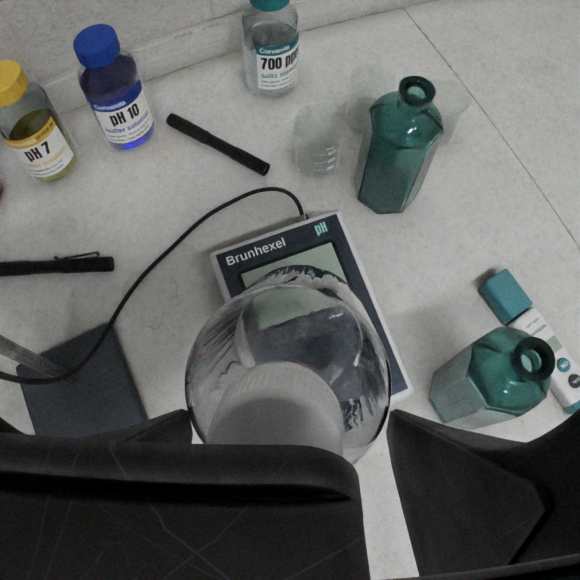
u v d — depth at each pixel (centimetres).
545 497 6.5
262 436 9.9
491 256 51.2
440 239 50.9
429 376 45.6
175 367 42.2
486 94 59.5
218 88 53.7
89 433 37.6
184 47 51.4
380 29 60.9
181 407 41.1
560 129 59.5
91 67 38.4
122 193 47.3
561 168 57.1
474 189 53.9
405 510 13.2
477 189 53.9
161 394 41.2
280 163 51.3
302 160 51.8
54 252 43.9
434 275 49.4
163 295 44.3
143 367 41.7
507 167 55.8
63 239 44.6
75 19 41.7
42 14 39.1
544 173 56.4
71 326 41.8
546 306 50.1
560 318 49.9
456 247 50.9
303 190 50.5
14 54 40.8
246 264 40.3
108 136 46.4
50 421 37.3
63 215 45.4
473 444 9.4
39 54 42.5
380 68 58.3
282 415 9.9
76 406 38.2
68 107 49.2
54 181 46.5
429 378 45.6
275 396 9.9
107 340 40.7
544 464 6.6
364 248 49.2
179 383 41.8
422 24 62.6
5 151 46.8
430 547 11.1
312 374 11.6
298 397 10.0
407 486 13.0
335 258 42.1
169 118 49.8
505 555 7.4
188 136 50.8
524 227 53.2
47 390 38.2
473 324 48.2
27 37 40.1
